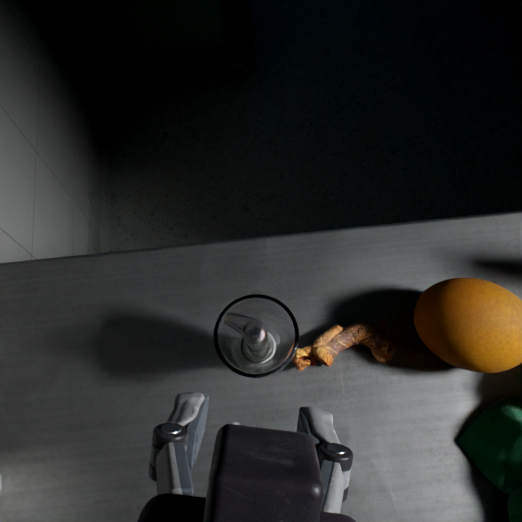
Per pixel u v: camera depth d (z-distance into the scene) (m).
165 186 1.460
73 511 0.372
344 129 1.505
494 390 0.392
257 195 1.445
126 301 0.420
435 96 1.533
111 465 0.381
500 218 0.436
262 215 1.426
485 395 0.391
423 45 1.591
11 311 0.420
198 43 1.431
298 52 1.594
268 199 1.440
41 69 1.116
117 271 0.429
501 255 0.425
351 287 0.420
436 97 1.532
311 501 0.113
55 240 1.095
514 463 0.361
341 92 1.545
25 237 0.954
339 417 0.388
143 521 0.131
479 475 0.374
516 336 0.350
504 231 0.432
